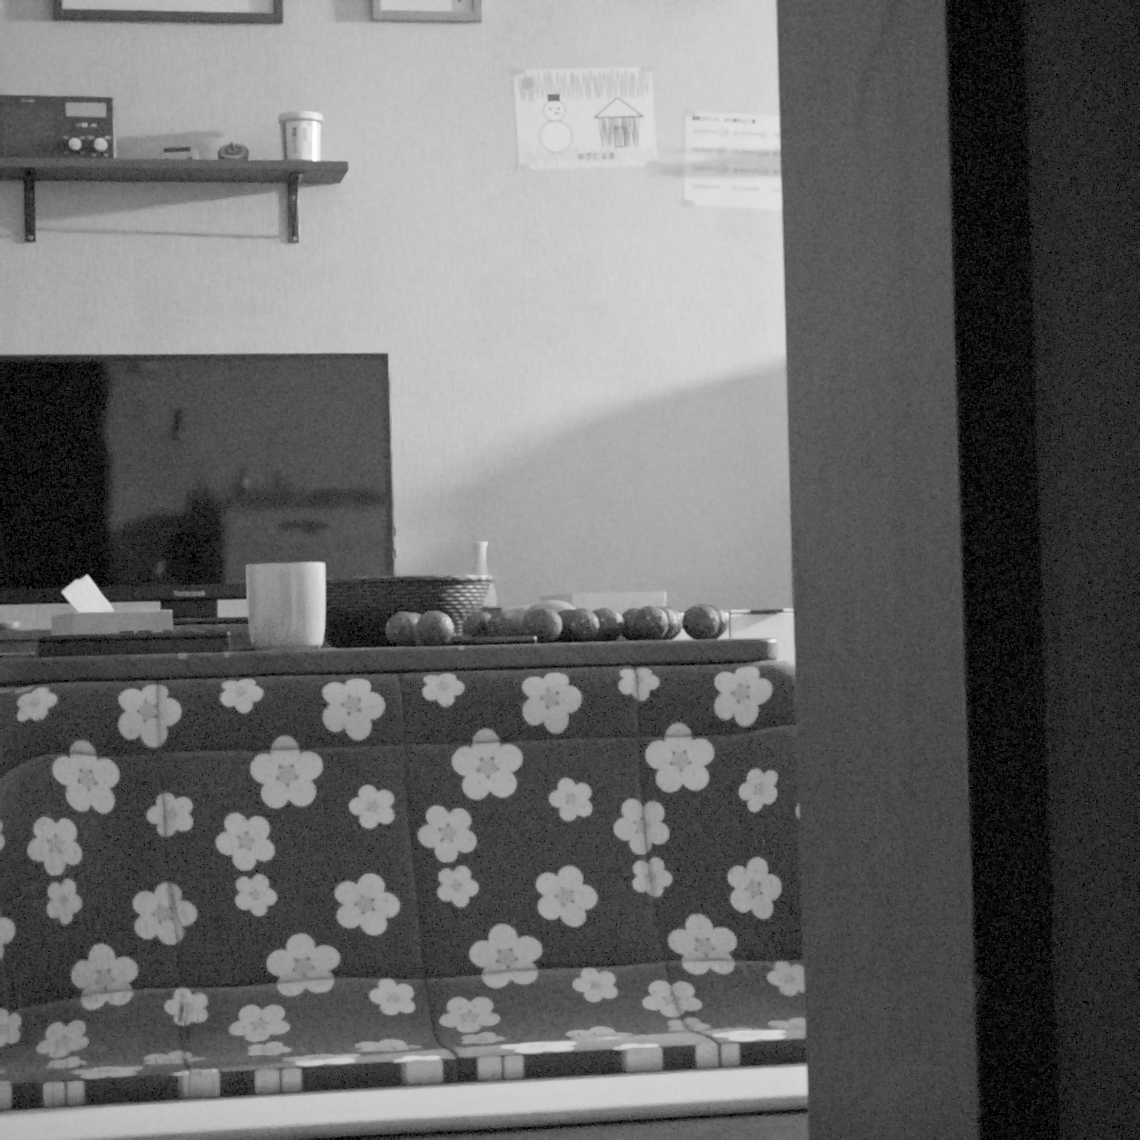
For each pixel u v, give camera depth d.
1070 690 0.551
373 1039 2.444
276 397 4.697
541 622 2.742
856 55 0.606
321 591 2.752
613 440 5.052
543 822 2.625
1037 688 0.546
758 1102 2.173
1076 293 0.554
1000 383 0.546
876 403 0.596
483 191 5.019
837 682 0.630
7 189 4.851
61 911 2.492
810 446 0.648
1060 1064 0.548
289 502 4.695
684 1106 2.160
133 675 2.606
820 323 0.638
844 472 0.621
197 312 4.910
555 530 5.025
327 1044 2.427
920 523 0.568
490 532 5.001
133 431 4.647
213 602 4.684
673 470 5.072
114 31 4.898
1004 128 0.548
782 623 4.674
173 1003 2.468
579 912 2.592
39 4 4.873
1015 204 0.548
